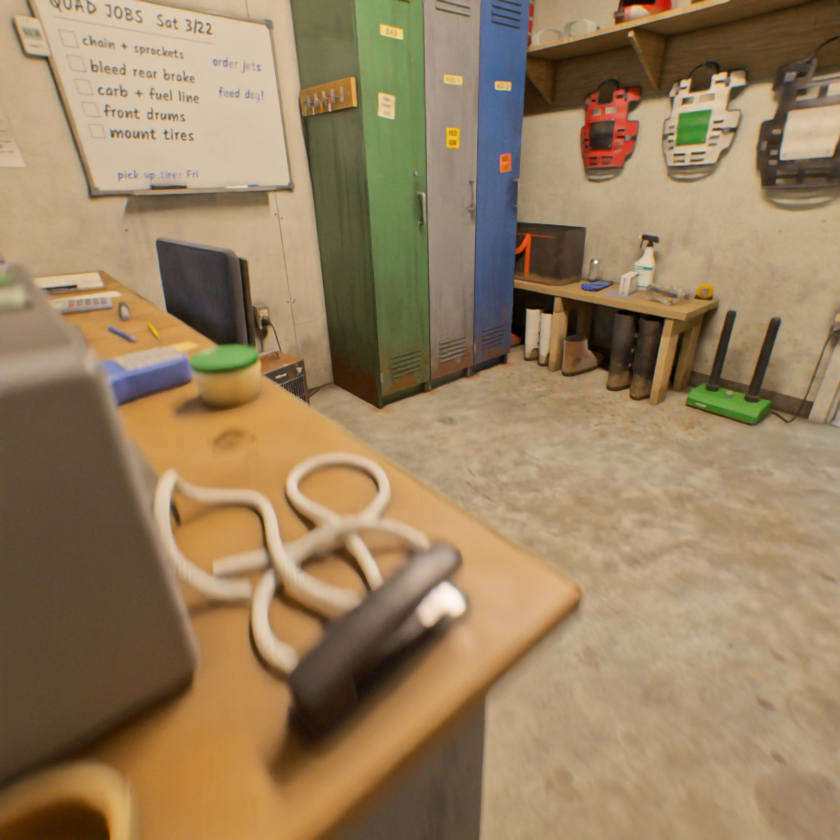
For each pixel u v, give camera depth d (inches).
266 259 87.39
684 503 65.82
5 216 64.05
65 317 46.68
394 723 11.78
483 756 17.70
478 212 92.57
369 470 21.31
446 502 19.63
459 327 99.30
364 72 69.94
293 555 16.22
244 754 11.25
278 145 81.98
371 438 83.68
